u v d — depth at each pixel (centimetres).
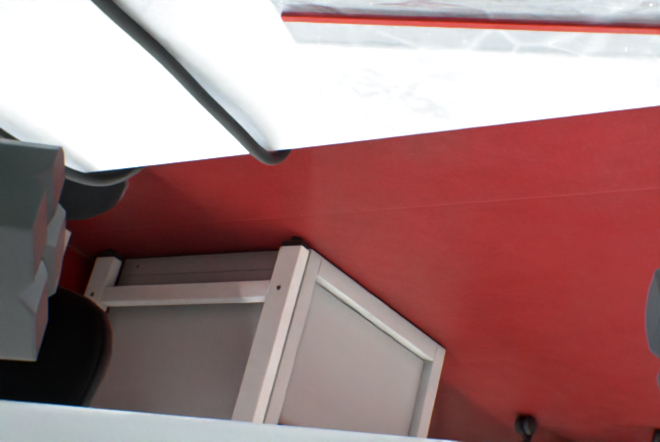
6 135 39.4
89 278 329.4
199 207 282.0
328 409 292.3
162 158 39.1
